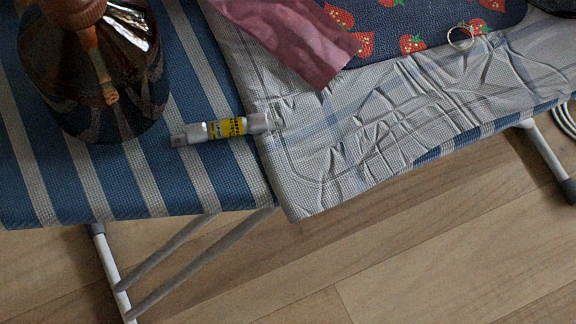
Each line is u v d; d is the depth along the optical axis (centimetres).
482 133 46.5
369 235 135.5
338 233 135.3
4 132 44.2
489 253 135.3
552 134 146.1
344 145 45.0
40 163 43.5
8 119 44.6
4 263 129.8
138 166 43.8
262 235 134.4
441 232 136.5
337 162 44.5
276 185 43.7
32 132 44.3
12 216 42.3
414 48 47.9
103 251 128.9
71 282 129.1
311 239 134.6
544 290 133.0
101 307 127.6
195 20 48.2
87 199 42.8
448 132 45.7
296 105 45.9
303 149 44.7
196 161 44.1
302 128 45.3
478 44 48.5
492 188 140.6
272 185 43.7
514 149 144.3
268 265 132.2
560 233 137.6
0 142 44.0
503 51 48.4
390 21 48.7
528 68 47.9
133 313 122.7
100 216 42.9
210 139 44.0
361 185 43.9
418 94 46.7
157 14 48.2
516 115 46.8
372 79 47.0
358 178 44.1
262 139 44.8
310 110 45.8
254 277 131.2
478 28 48.8
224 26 48.0
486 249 135.6
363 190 43.8
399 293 131.4
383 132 45.5
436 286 132.2
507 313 130.9
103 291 128.7
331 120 45.6
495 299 131.8
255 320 128.1
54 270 129.8
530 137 144.1
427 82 47.1
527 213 138.9
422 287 132.0
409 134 45.5
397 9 49.1
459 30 48.7
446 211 138.2
